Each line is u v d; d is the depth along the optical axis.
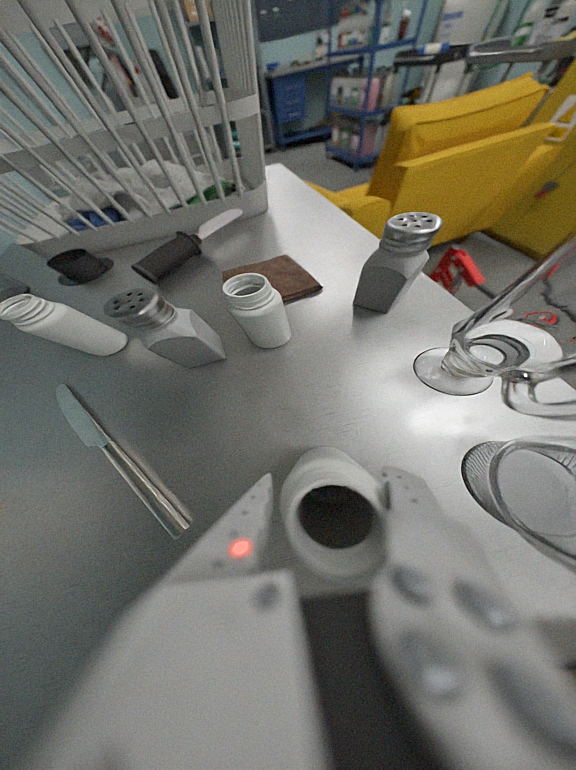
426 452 0.143
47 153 0.248
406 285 0.179
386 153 0.897
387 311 0.210
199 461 0.158
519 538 0.115
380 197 0.992
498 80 2.790
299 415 0.168
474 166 0.908
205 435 0.169
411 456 0.142
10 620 0.122
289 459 0.151
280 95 2.966
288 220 0.359
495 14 2.382
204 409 0.182
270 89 3.107
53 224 0.442
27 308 0.161
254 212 0.378
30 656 0.113
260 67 2.780
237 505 0.071
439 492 0.130
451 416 0.153
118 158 0.895
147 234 0.369
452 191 0.993
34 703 0.104
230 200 0.347
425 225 0.136
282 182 0.465
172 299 0.276
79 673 0.108
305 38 2.844
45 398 0.211
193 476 0.153
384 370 0.180
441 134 0.820
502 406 0.153
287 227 0.346
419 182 0.887
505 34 2.580
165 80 1.782
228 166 0.482
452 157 0.836
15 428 0.195
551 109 1.064
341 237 0.308
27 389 0.220
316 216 0.354
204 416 0.178
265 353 0.207
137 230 0.359
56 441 0.182
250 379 0.192
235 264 0.303
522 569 0.108
